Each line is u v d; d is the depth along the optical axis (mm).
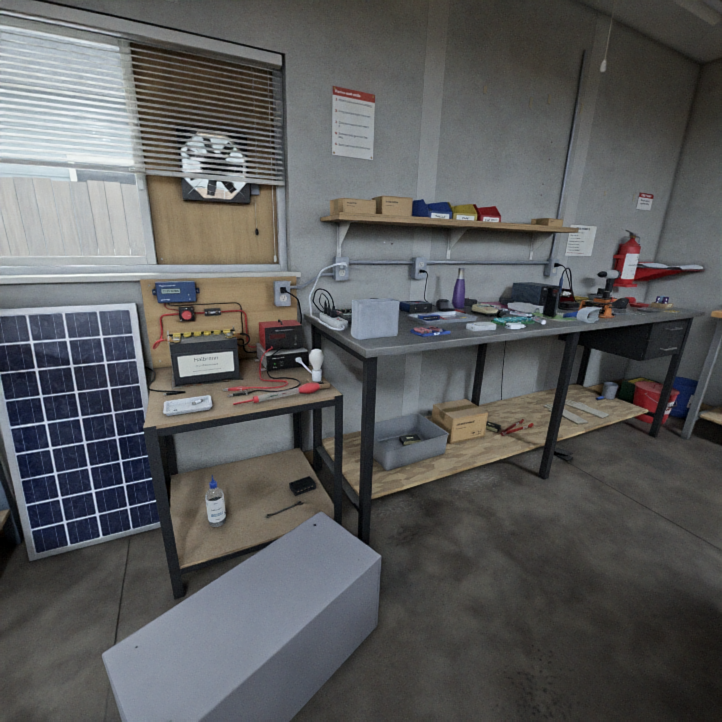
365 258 1909
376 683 1059
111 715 963
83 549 1490
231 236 1692
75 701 990
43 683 1027
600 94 2290
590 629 1222
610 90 2318
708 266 2750
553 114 2173
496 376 2611
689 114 2737
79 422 1448
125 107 1339
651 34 2305
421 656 1134
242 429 1882
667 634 1206
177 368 1371
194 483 1707
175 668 813
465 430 2036
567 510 1789
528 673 1091
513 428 2219
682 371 2977
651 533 1648
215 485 1417
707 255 2748
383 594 1337
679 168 2840
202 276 1571
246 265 1721
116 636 1166
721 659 1128
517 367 2683
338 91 1618
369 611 1159
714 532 1656
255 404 1259
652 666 1110
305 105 1579
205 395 1321
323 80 1581
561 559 1503
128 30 1265
